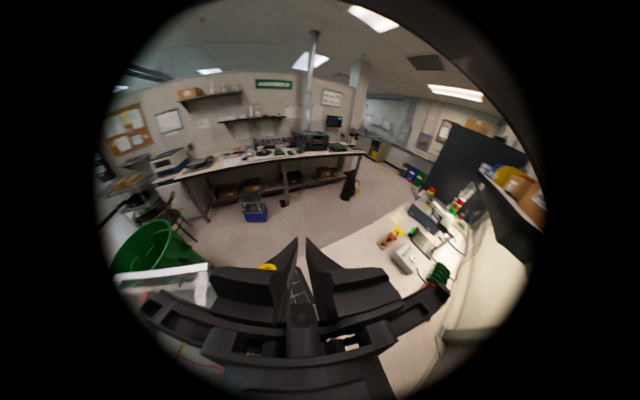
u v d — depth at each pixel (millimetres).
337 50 1293
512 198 127
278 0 352
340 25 702
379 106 3884
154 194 950
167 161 813
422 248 513
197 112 1003
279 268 56
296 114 1772
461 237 554
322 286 50
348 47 1156
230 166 1124
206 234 1206
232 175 1822
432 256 462
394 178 3311
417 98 2476
